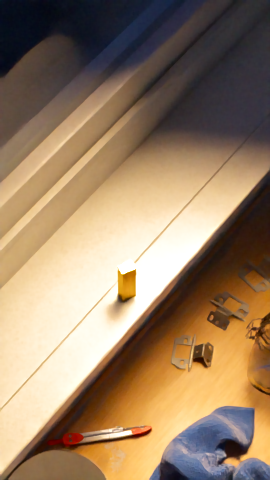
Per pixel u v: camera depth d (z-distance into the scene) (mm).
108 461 1287
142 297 1164
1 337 1144
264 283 1401
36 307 1161
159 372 1344
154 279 1175
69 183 1160
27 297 1167
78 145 1149
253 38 1345
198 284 1406
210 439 1266
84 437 1296
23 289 1172
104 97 1145
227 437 1257
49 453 1231
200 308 1388
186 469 1200
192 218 1213
